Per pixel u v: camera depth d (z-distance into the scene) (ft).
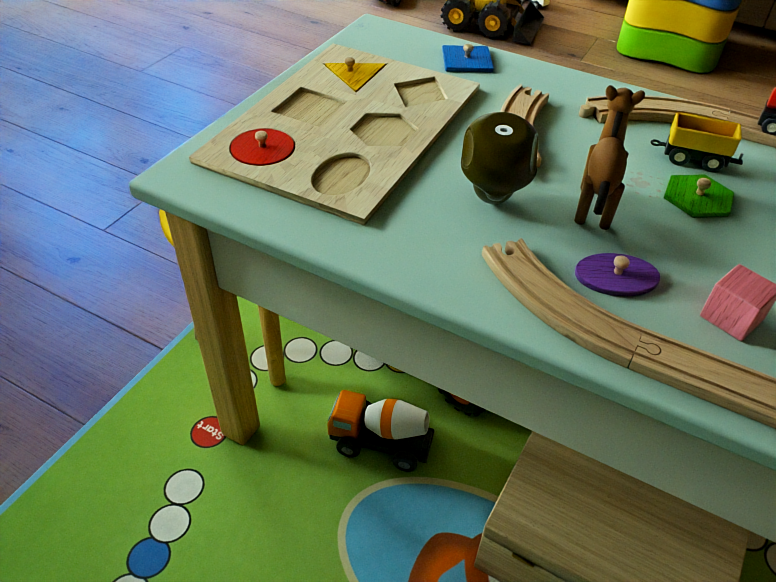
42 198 4.765
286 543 3.072
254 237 2.156
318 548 3.060
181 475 3.292
